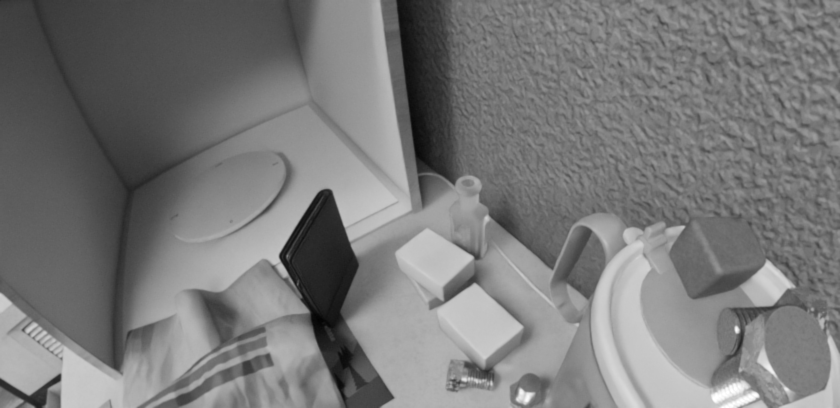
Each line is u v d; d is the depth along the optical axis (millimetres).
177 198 482
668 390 110
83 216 350
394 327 368
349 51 423
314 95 713
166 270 408
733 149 181
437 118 466
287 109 726
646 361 118
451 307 339
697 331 122
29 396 698
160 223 478
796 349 72
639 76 211
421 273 358
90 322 287
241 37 558
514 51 293
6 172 180
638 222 278
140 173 561
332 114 649
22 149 215
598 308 127
